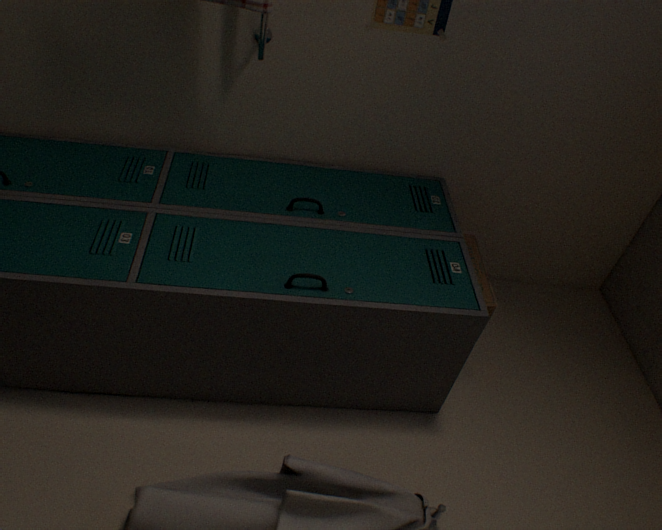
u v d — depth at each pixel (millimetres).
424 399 1678
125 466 1467
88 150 1673
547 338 2067
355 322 1422
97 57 1565
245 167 1734
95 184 1561
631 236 2131
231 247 1462
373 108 1721
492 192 1961
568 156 1868
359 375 1579
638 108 1749
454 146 1826
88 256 1357
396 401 1679
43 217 1431
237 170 1716
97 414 1561
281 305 1367
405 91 1686
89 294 1313
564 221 2066
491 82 1674
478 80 1669
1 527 1299
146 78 1618
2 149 1613
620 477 1680
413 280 1482
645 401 1919
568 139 1822
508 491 1592
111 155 1672
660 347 1933
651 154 1872
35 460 1434
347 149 1818
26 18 1475
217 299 1343
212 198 1597
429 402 1691
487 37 1577
